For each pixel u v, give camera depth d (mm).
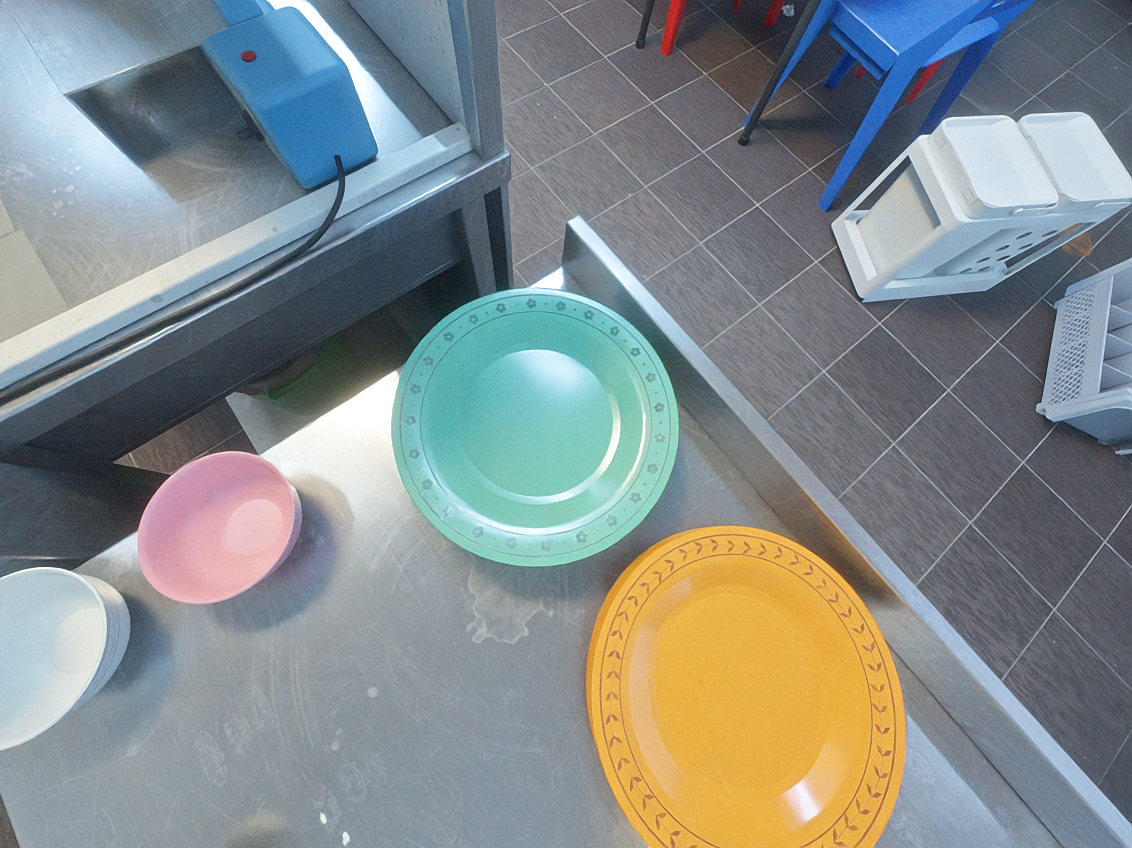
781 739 339
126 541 373
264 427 979
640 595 349
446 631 371
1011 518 1281
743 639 359
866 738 331
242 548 372
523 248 1444
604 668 329
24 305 379
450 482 353
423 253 593
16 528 342
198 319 391
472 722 352
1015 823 358
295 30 366
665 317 400
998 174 1142
